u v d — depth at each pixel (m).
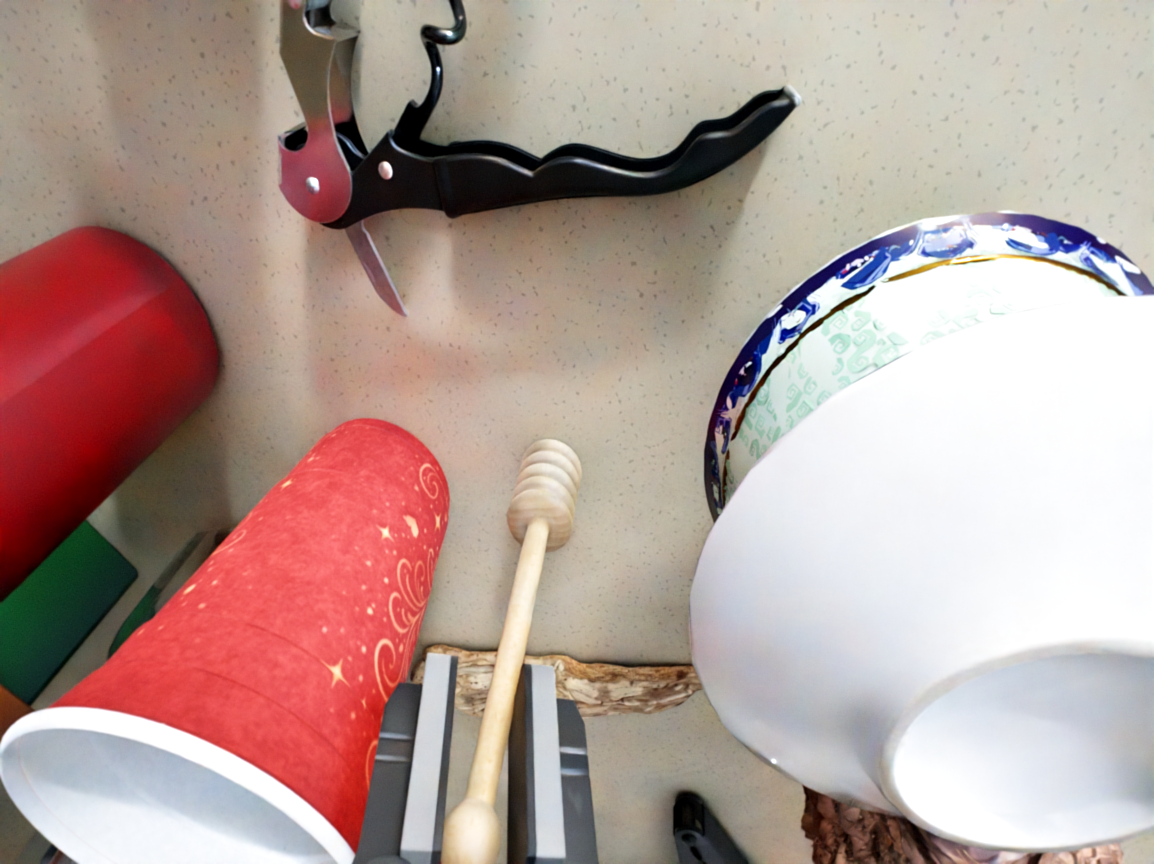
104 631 0.294
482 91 0.144
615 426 0.188
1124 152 0.131
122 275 0.166
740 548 0.104
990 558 0.084
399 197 0.147
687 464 0.191
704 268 0.158
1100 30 0.121
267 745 0.114
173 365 0.174
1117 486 0.079
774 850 0.306
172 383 0.174
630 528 0.209
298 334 0.188
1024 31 0.123
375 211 0.149
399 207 0.148
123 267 0.167
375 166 0.144
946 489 0.085
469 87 0.144
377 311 0.180
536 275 0.166
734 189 0.147
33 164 0.172
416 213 0.162
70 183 0.173
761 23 0.129
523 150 0.148
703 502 0.198
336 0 0.139
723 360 0.171
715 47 0.133
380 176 0.145
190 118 0.158
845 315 0.120
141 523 0.247
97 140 0.165
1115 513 0.079
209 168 0.164
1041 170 0.135
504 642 0.146
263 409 0.206
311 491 0.166
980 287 0.109
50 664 0.227
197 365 0.184
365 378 0.193
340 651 0.139
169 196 0.170
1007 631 0.084
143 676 0.115
